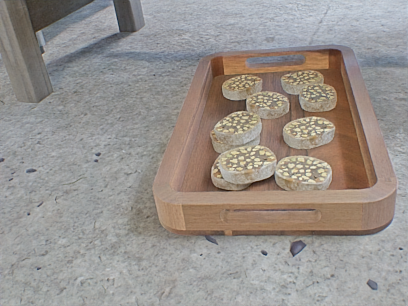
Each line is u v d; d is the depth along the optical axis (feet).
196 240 1.961
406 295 1.606
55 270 1.914
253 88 2.914
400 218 1.923
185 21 4.558
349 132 2.445
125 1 4.318
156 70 3.593
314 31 3.887
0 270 1.954
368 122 2.242
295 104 2.775
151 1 5.361
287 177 2.079
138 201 2.235
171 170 2.103
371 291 1.638
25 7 3.139
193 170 2.327
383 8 4.164
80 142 2.789
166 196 1.946
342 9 4.280
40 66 3.319
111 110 3.102
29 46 3.205
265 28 4.100
